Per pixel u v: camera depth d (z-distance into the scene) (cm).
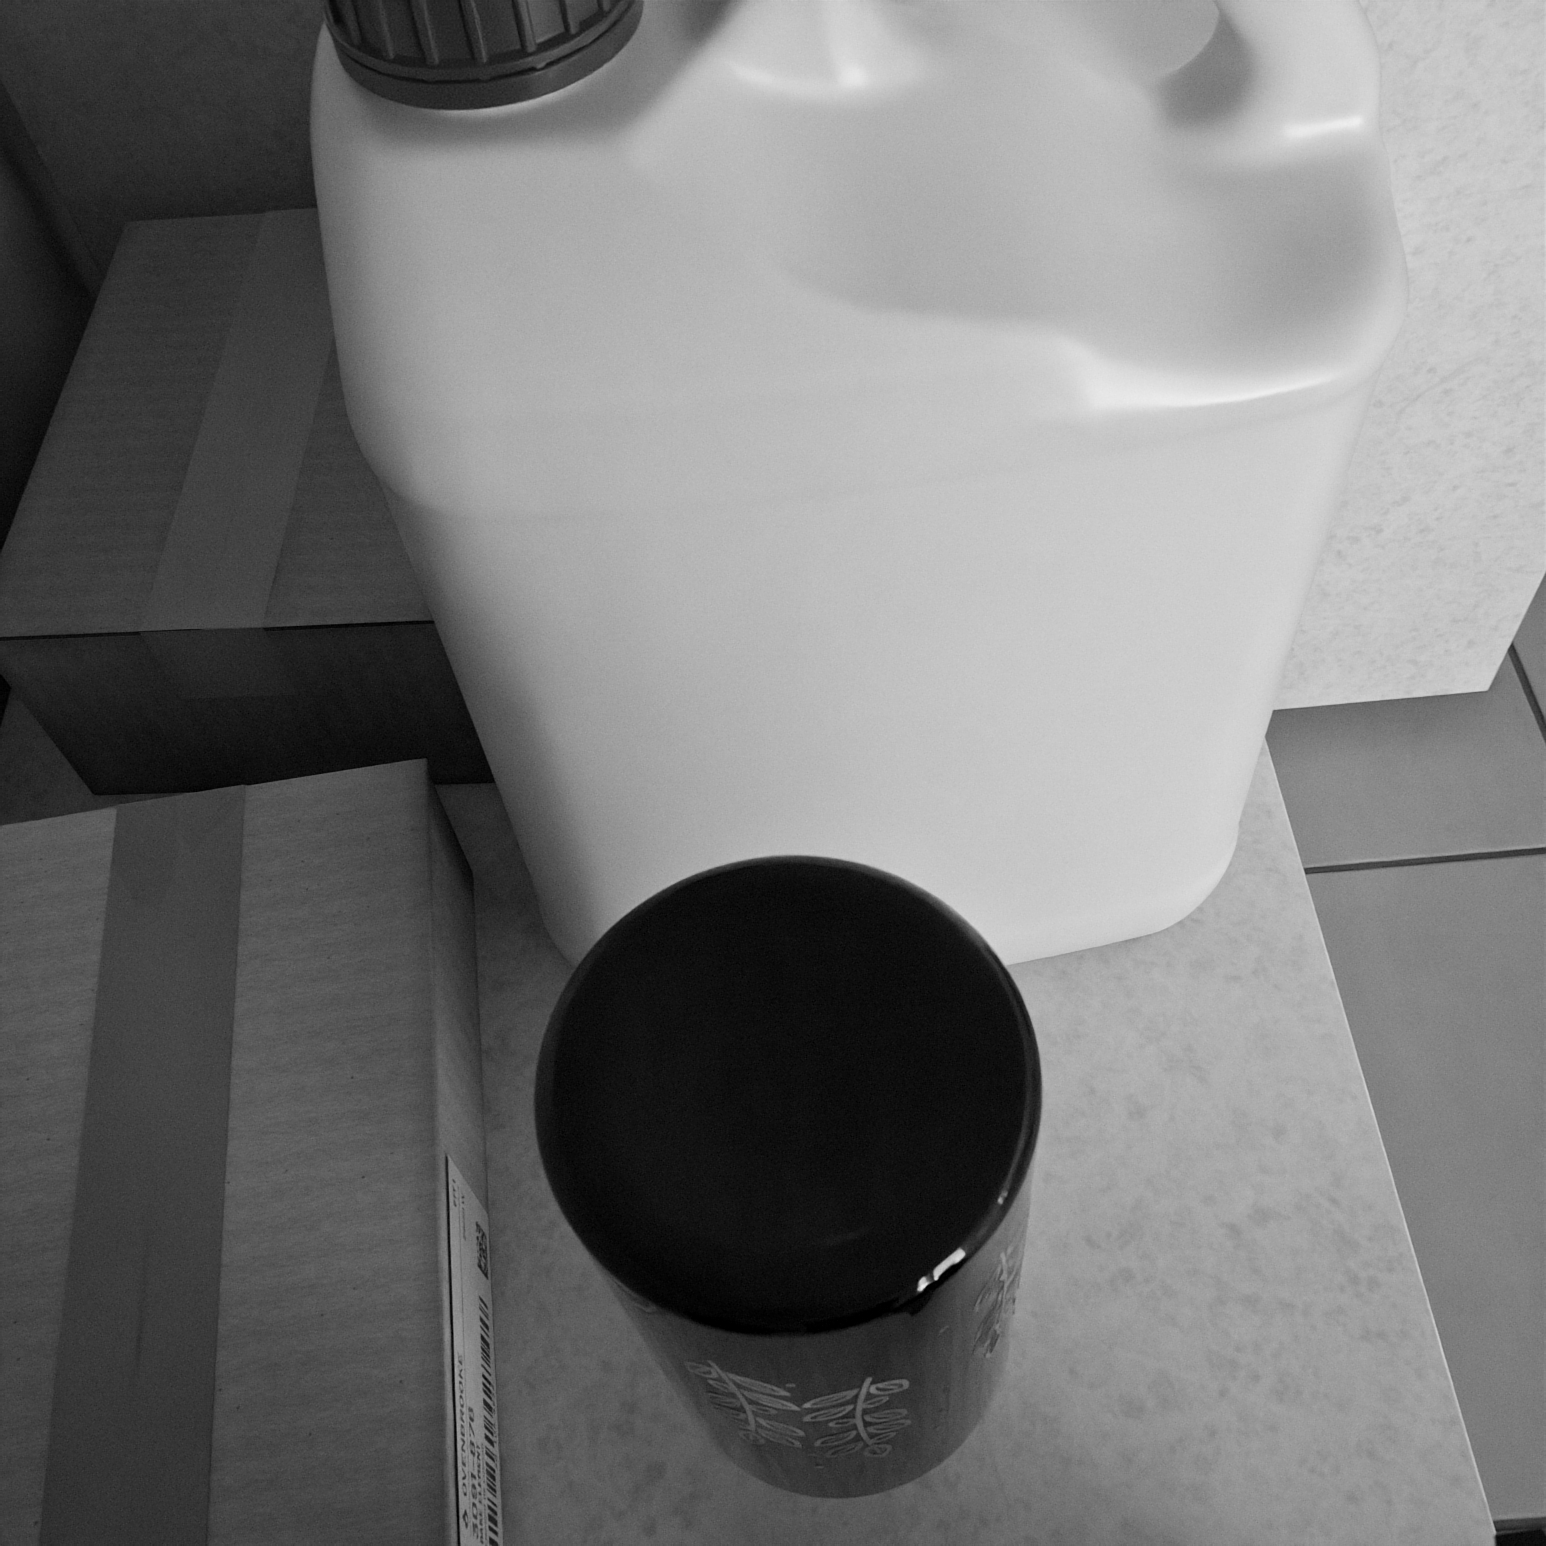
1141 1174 40.8
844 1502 37.0
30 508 46.5
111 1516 32.4
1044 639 31.4
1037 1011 43.6
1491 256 62.6
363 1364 33.8
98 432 48.1
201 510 45.8
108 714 46.6
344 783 42.4
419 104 25.0
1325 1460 36.7
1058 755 34.9
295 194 57.5
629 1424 38.4
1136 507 28.7
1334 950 78.6
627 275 25.1
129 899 40.8
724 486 26.8
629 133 24.8
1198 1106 41.7
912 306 25.5
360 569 44.0
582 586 29.0
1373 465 71.8
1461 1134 72.9
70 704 46.2
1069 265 26.2
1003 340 25.6
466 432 26.2
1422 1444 36.7
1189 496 28.7
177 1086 37.7
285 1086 37.6
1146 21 31.7
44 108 54.3
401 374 26.0
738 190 25.3
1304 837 82.4
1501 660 84.3
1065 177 26.8
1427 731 85.4
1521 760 83.9
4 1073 38.3
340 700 45.8
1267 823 46.4
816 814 35.6
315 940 39.7
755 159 25.7
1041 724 33.8
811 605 29.7
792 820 35.7
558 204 24.9
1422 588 79.1
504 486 26.7
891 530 28.2
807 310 25.3
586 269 25.1
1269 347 26.7
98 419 48.4
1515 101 57.0
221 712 46.4
